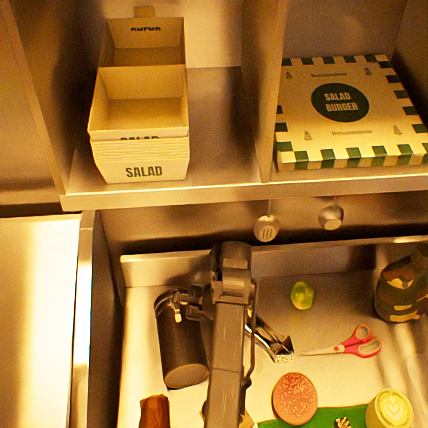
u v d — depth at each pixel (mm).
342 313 1191
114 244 1163
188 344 1011
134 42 800
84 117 760
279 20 514
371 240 1210
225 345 707
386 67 842
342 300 1215
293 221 1173
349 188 700
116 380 1172
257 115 683
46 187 1018
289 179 683
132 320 1164
